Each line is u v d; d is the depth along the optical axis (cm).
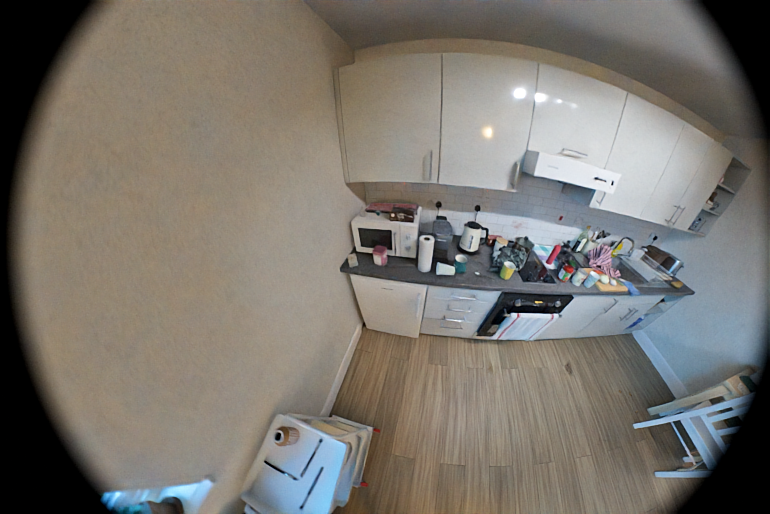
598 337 105.0
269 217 50.6
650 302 60.1
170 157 17.7
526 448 55.1
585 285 75.2
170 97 13.6
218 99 23.5
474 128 68.2
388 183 128.1
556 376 90.6
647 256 73.8
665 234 67.4
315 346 81.0
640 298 62.0
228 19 15.0
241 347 37.9
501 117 61.3
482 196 115.3
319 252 84.3
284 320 59.3
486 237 111.3
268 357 48.5
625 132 39.3
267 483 21.5
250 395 36.8
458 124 69.1
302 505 18.4
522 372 102.8
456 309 108.3
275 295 55.1
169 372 16.3
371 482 50.7
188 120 18.9
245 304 41.6
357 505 38.7
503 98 55.8
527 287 83.4
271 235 52.4
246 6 16.3
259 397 40.2
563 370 92.6
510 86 51.5
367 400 98.5
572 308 84.8
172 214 20.5
